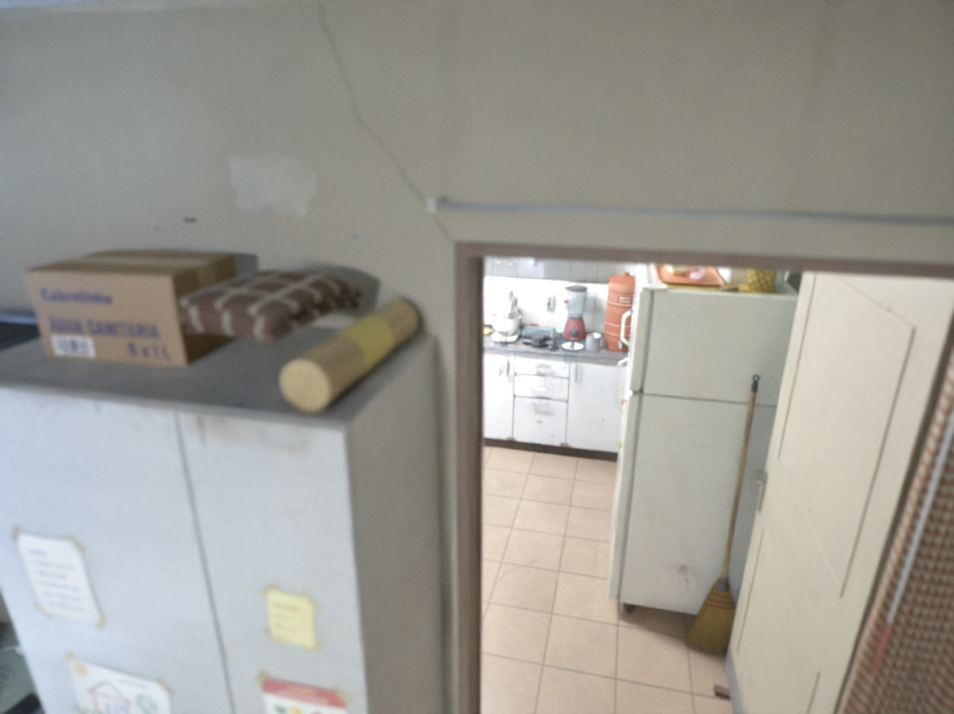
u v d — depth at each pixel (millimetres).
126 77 1247
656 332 2525
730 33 969
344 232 1249
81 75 1269
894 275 1030
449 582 1502
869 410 1506
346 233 1248
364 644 1027
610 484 4233
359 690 1055
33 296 1100
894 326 1411
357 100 1149
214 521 998
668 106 1026
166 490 1000
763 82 981
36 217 1422
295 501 940
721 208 1061
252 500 961
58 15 1235
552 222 1139
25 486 1085
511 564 3443
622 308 4128
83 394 995
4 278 1512
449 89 1102
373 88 1134
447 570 1490
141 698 1221
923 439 1274
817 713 1662
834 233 1031
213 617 1083
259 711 1144
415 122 1137
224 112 1223
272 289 1003
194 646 1124
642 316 2516
